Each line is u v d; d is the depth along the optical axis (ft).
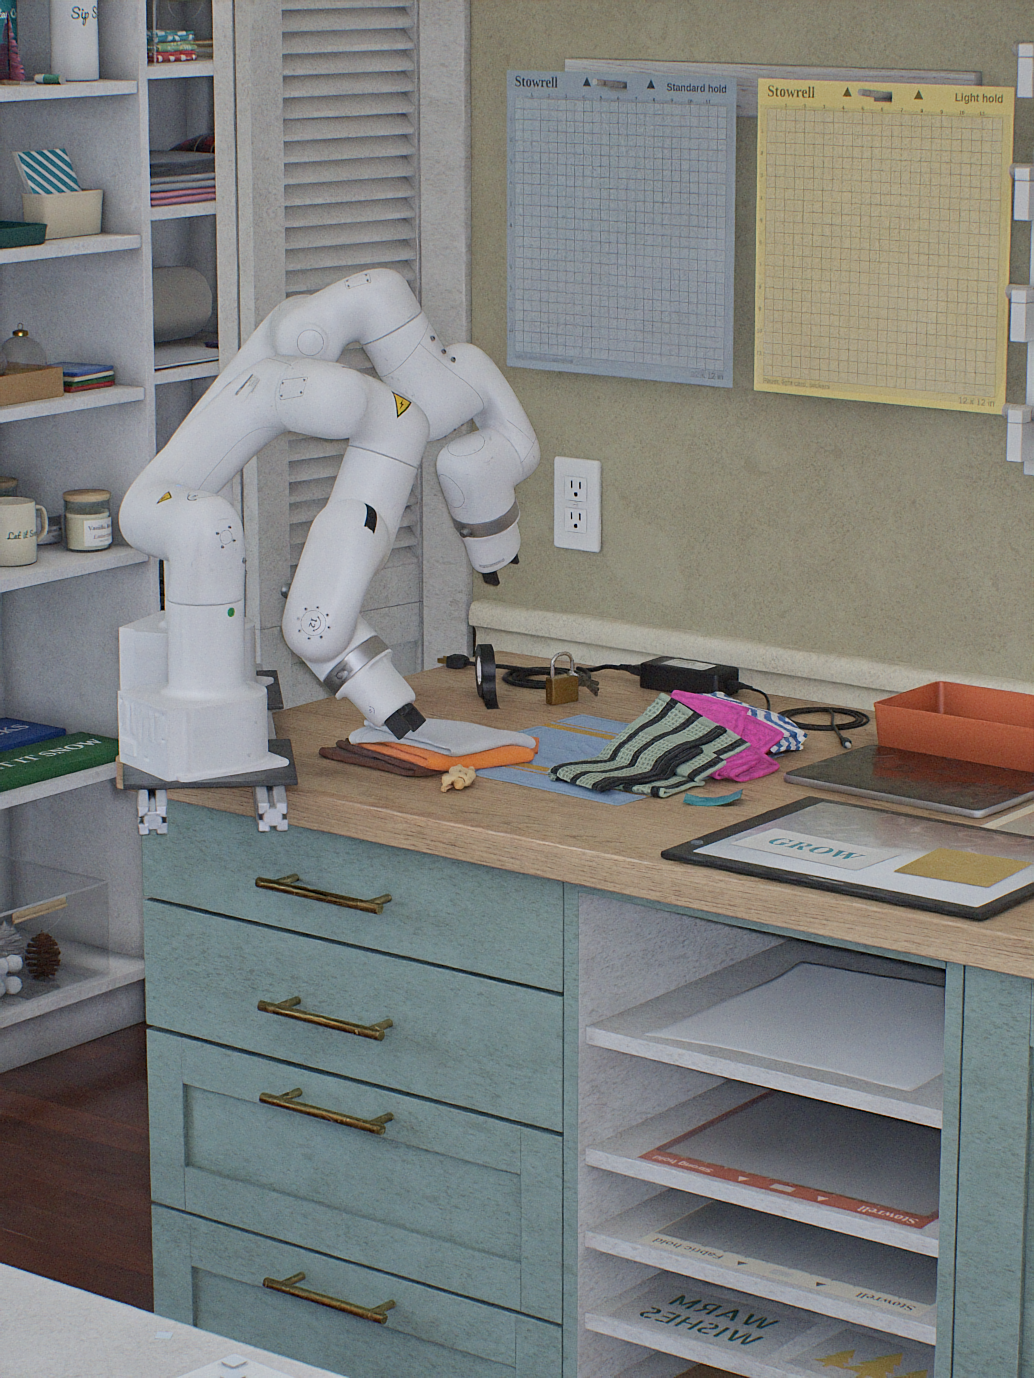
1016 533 12.738
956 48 12.529
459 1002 11.782
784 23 12.951
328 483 14.168
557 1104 11.598
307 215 13.849
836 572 13.248
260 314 13.733
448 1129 11.917
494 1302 11.931
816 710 13.079
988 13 12.424
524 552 14.153
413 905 11.830
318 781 12.074
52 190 17.720
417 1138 12.013
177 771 11.604
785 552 13.374
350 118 13.960
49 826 19.025
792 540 13.345
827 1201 11.121
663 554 13.729
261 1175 12.546
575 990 11.462
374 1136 12.170
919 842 11.179
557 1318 11.768
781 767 12.263
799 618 13.389
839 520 13.198
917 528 12.993
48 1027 18.240
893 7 12.656
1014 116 12.435
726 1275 11.340
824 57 12.872
